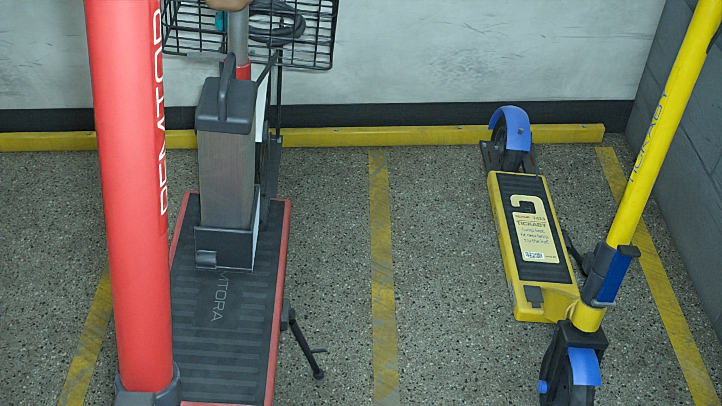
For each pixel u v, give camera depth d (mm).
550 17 1511
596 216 1522
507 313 1335
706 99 1315
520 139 1470
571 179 1610
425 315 1334
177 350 1023
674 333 1295
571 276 1268
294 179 1623
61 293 1385
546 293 1197
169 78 1616
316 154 1688
